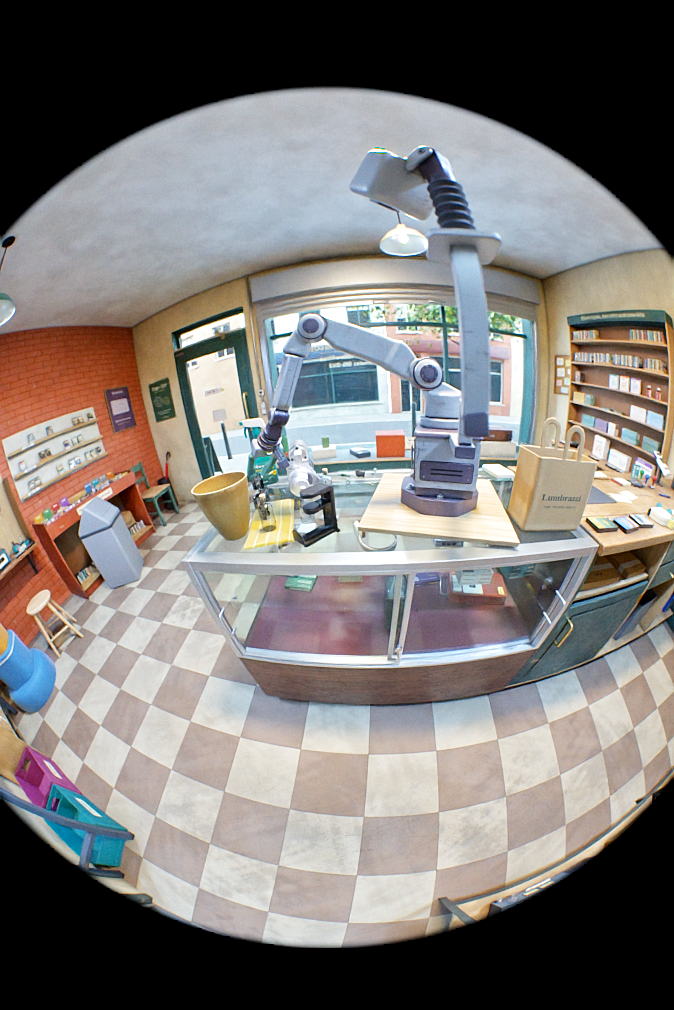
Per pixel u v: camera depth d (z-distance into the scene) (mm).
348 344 502
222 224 959
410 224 1140
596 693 626
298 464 830
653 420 734
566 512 476
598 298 819
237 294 2122
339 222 1177
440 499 597
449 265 1594
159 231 757
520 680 804
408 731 847
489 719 790
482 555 494
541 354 1990
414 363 505
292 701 1047
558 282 1216
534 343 1934
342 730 897
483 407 177
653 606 616
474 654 709
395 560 524
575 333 1316
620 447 1243
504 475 790
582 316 1084
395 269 1731
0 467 940
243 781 669
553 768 434
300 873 275
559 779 366
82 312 1243
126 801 404
